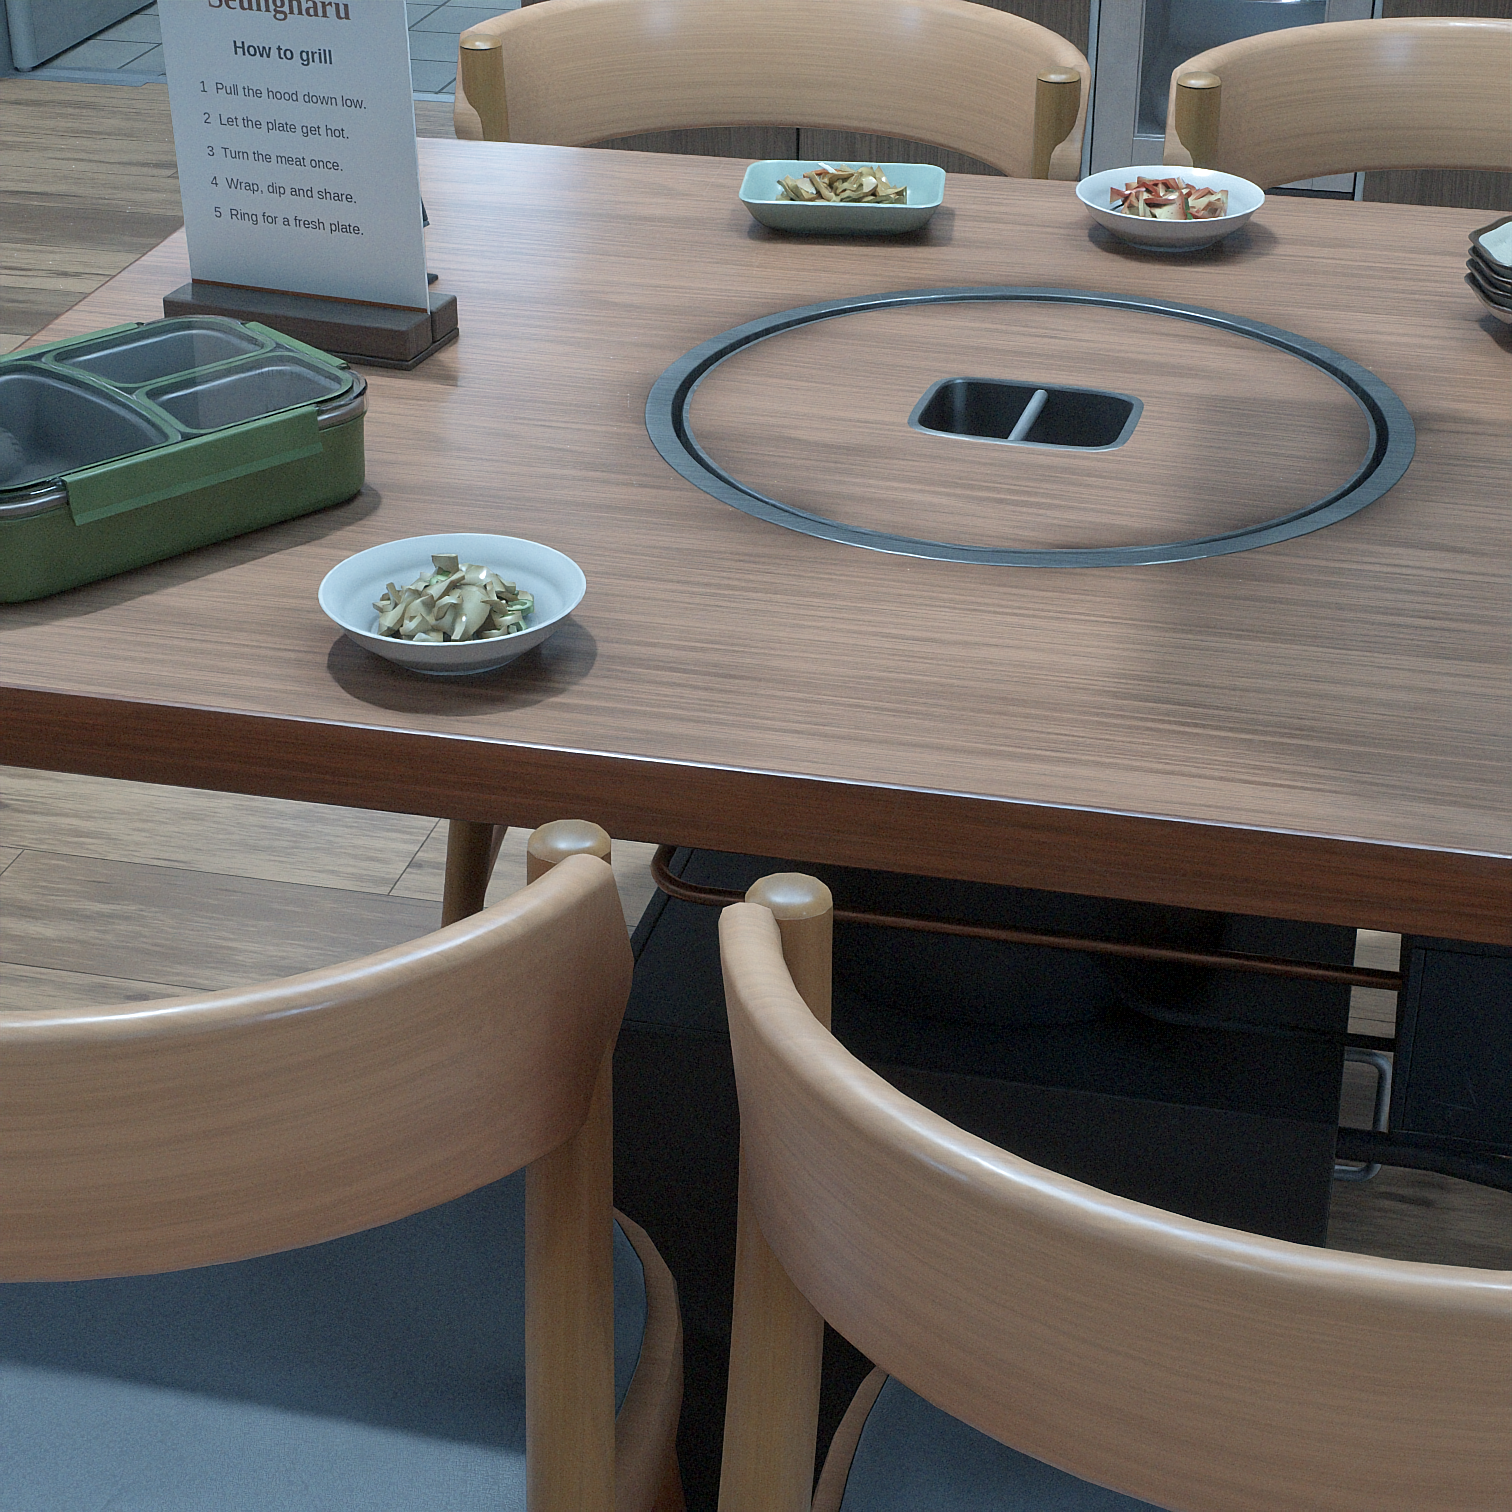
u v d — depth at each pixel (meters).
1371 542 1.327
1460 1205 2.089
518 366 1.534
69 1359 1.238
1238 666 1.210
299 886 2.493
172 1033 0.889
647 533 1.335
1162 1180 1.475
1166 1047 1.498
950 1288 0.848
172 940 2.413
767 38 2.149
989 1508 1.159
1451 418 1.468
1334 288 1.651
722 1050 1.502
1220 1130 1.453
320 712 1.171
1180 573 1.295
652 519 1.349
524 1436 1.198
